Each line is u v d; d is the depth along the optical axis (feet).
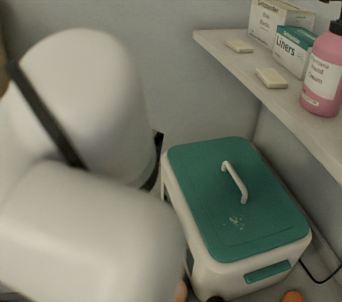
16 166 0.412
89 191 0.407
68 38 0.478
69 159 0.444
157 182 3.212
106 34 0.491
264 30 2.131
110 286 0.334
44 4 2.029
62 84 0.442
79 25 2.230
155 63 2.648
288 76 1.758
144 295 0.309
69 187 0.405
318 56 1.251
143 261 0.339
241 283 1.947
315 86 1.326
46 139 0.442
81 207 0.382
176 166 2.413
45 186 0.398
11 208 0.370
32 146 0.445
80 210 0.378
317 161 2.525
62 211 0.374
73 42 0.473
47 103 0.433
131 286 0.314
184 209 2.142
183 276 2.351
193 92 2.964
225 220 1.984
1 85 1.967
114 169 0.607
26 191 0.387
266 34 2.119
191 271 2.142
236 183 2.138
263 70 1.711
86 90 0.438
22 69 0.462
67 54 0.463
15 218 0.364
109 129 0.461
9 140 0.434
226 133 3.452
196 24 2.506
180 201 2.207
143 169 0.742
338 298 2.089
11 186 0.388
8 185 0.388
